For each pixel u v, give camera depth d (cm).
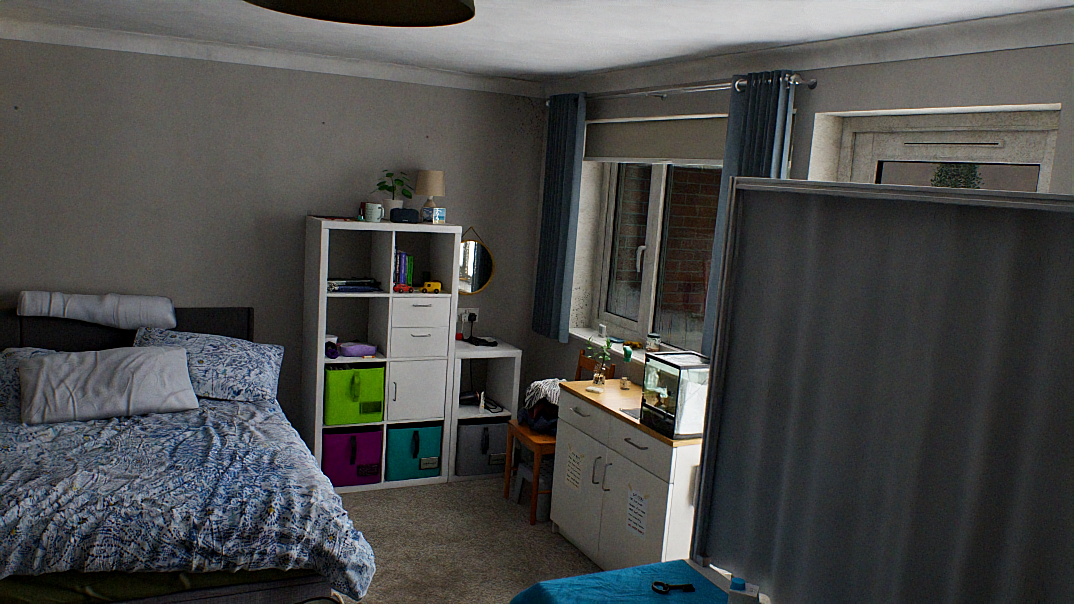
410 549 389.4
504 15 298.6
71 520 251.0
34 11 351.1
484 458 481.8
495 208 507.0
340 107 456.1
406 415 459.7
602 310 487.4
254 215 445.5
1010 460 148.3
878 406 176.0
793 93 313.3
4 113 386.6
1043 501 142.0
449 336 463.1
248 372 401.6
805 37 296.8
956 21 250.0
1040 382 143.1
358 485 453.7
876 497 176.5
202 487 287.0
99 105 403.9
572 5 273.1
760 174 322.3
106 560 249.5
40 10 347.8
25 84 388.4
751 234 211.9
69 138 400.5
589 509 383.9
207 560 263.9
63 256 407.9
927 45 267.4
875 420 176.8
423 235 489.6
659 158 407.2
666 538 332.6
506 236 513.4
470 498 456.5
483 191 501.7
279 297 458.6
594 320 492.6
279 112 442.3
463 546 396.7
